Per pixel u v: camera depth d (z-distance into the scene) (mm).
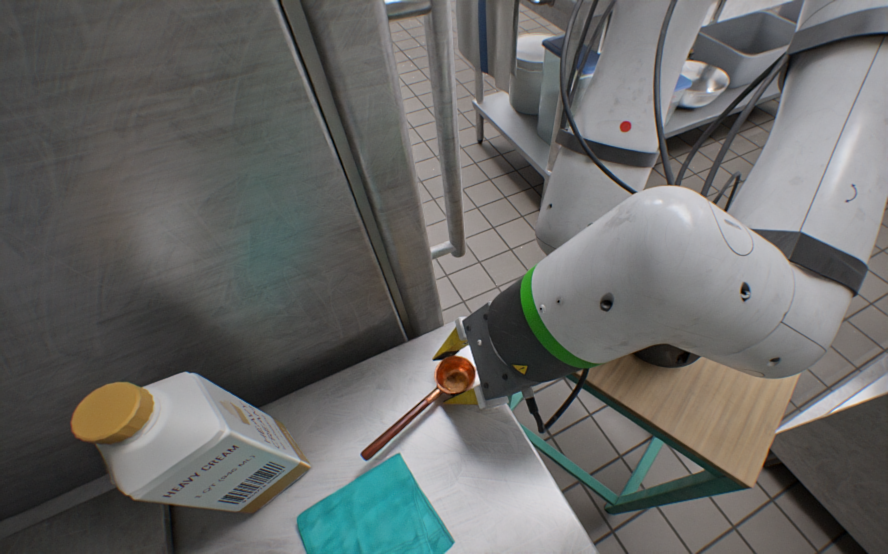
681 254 224
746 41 2230
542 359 319
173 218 293
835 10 313
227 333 413
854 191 287
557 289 285
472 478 445
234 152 278
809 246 276
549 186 547
